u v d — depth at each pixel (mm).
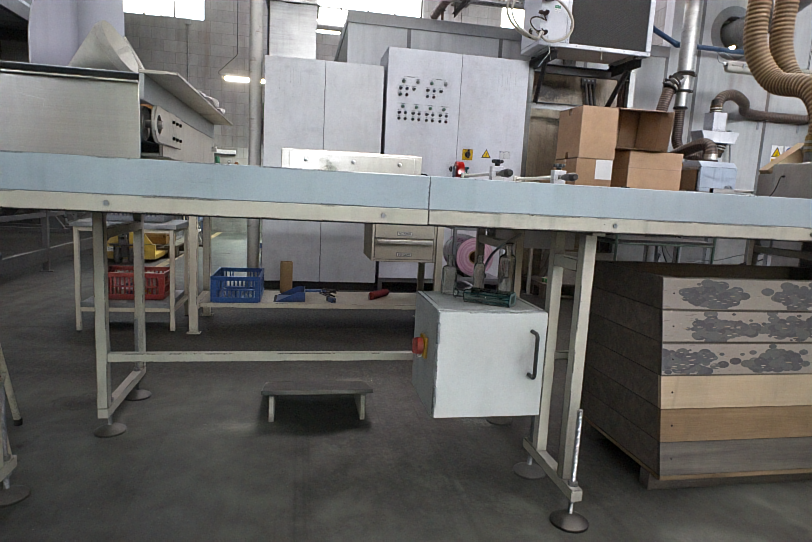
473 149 5100
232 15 10022
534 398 1644
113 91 1196
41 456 1820
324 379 2699
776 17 2916
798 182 2648
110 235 1922
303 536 1476
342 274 5045
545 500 1717
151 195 1241
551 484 1816
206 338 3298
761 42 2865
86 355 2868
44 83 1170
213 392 2455
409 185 1347
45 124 1181
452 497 1706
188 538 1443
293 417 2235
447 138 5039
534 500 1714
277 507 1603
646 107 6346
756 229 1547
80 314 3283
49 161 1192
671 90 5721
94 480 1694
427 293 1807
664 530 1592
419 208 1360
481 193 1384
